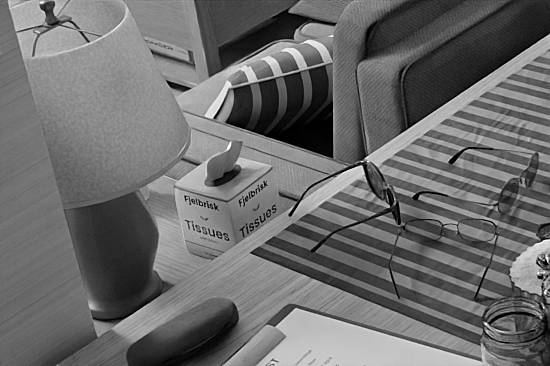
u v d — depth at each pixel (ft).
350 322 6.202
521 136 7.321
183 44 13.378
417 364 5.885
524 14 8.426
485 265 6.419
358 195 7.080
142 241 7.218
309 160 8.323
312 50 8.935
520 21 8.411
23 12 7.111
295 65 8.846
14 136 5.993
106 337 6.399
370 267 6.542
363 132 8.271
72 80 6.558
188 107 10.397
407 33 8.126
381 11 8.002
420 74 7.936
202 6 13.005
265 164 7.657
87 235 7.120
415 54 7.935
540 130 7.342
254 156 8.459
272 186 7.652
